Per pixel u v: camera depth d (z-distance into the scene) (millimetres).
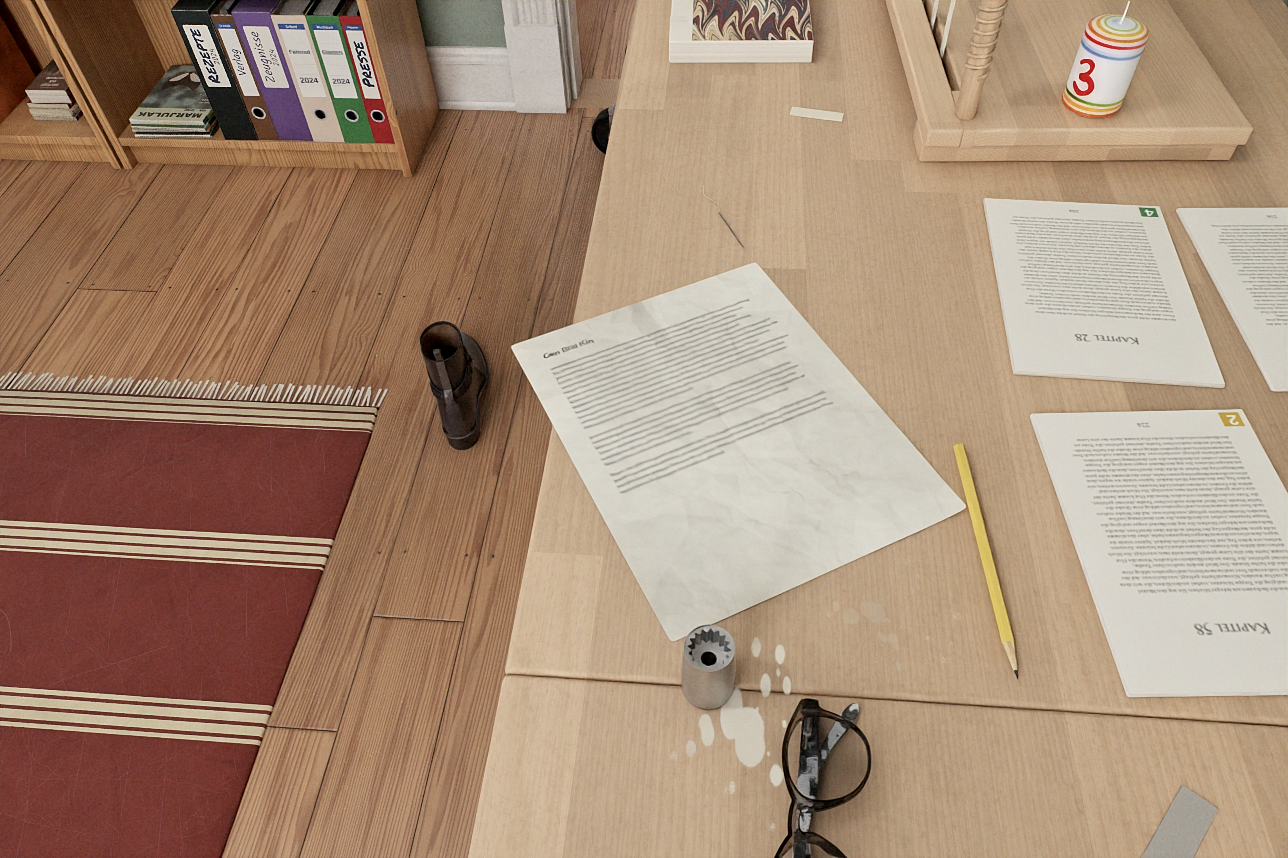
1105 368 685
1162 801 492
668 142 894
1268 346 695
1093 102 817
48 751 1428
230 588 1604
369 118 2259
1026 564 586
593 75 2659
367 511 1708
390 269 2141
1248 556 581
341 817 1360
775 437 656
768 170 860
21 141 2390
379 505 1716
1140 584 570
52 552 1661
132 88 2406
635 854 483
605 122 2337
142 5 2399
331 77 2182
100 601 1594
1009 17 949
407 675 1499
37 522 1704
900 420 664
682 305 746
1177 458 631
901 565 588
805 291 754
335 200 2315
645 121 918
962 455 634
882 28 1022
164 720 1455
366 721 1452
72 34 2180
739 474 636
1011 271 756
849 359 704
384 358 1958
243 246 2210
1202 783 498
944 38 906
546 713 533
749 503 621
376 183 2356
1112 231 784
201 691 1484
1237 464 626
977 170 851
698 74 971
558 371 703
